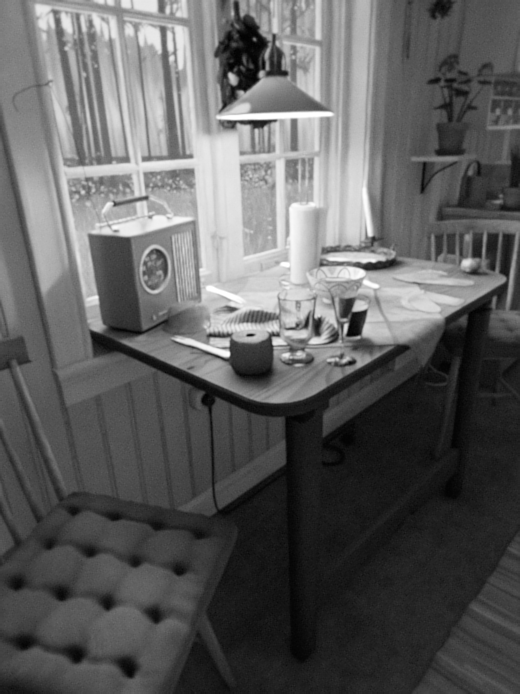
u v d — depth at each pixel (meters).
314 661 1.231
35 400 1.160
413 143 2.090
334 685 1.177
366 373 1.015
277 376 0.974
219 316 1.289
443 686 1.163
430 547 1.554
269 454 1.881
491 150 2.687
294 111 1.081
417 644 1.264
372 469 1.919
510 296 2.054
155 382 1.407
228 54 1.415
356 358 1.041
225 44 1.336
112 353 1.246
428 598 1.387
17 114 0.971
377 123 1.843
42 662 0.720
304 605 1.151
